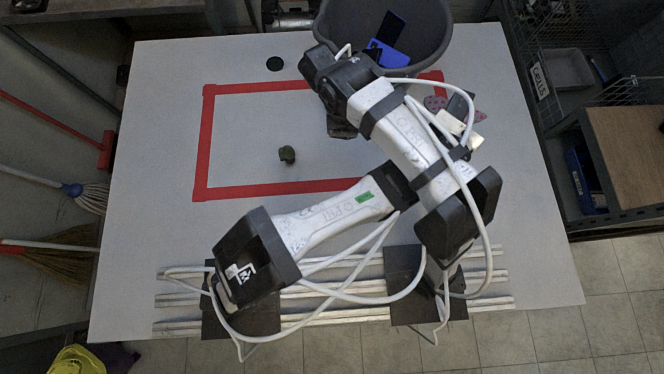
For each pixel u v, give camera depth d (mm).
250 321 686
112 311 724
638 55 1122
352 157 851
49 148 1244
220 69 941
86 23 1476
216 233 784
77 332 1423
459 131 475
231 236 341
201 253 768
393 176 426
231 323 685
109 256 764
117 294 736
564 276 753
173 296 707
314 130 877
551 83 1044
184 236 781
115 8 1002
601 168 858
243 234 326
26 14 996
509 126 884
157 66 945
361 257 737
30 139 1161
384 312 704
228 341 1419
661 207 701
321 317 700
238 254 355
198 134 872
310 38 980
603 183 854
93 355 1147
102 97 1570
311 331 1434
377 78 378
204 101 905
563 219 1013
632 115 896
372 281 720
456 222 315
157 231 785
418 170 336
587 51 1208
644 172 839
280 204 808
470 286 746
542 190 823
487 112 898
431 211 322
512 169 842
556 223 795
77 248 1148
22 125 1131
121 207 804
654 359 1395
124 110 896
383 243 778
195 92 915
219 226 789
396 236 783
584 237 1393
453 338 1426
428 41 794
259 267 361
